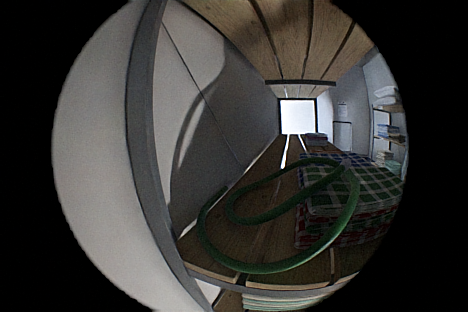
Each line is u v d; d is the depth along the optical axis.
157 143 0.179
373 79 1.432
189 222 0.236
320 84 0.678
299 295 0.090
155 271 0.142
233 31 0.285
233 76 0.407
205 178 0.288
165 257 0.153
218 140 0.335
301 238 0.145
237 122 0.442
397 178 0.111
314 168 0.246
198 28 0.229
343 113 2.216
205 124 0.285
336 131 2.347
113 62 0.099
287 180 0.379
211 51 0.286
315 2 0.113
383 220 0.090
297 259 0.095
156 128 0.176
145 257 0.135
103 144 0.106
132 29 0.103
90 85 0.080
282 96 1.399
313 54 0.370
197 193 0.263
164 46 0.164
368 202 0.105
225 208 0.255
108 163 0.112
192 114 0.246
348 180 0.168
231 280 0.119
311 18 0.186
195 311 0.191
